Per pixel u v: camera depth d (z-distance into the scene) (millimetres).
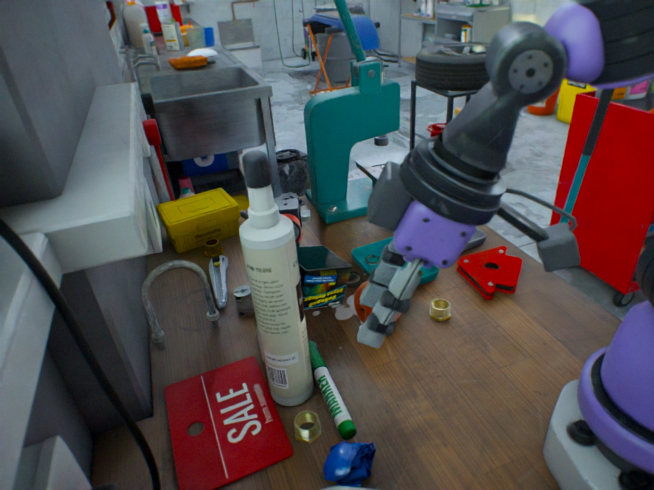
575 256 309
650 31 221
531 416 476
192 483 433
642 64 229
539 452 442
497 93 251
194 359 576
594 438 395
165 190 1664
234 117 2129
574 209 2036
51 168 364
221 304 655
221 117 2108
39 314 275
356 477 419
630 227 1794
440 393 508
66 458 290
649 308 355
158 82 2448
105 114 584
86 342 319
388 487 422
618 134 1749
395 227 310
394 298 325
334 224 848
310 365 504
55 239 331
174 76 2464
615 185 1813
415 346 571
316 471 439
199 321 637
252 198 393
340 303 647
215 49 3107
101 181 394
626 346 358
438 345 571
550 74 237
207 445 467
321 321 622
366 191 918
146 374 543
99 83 780
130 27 2937
